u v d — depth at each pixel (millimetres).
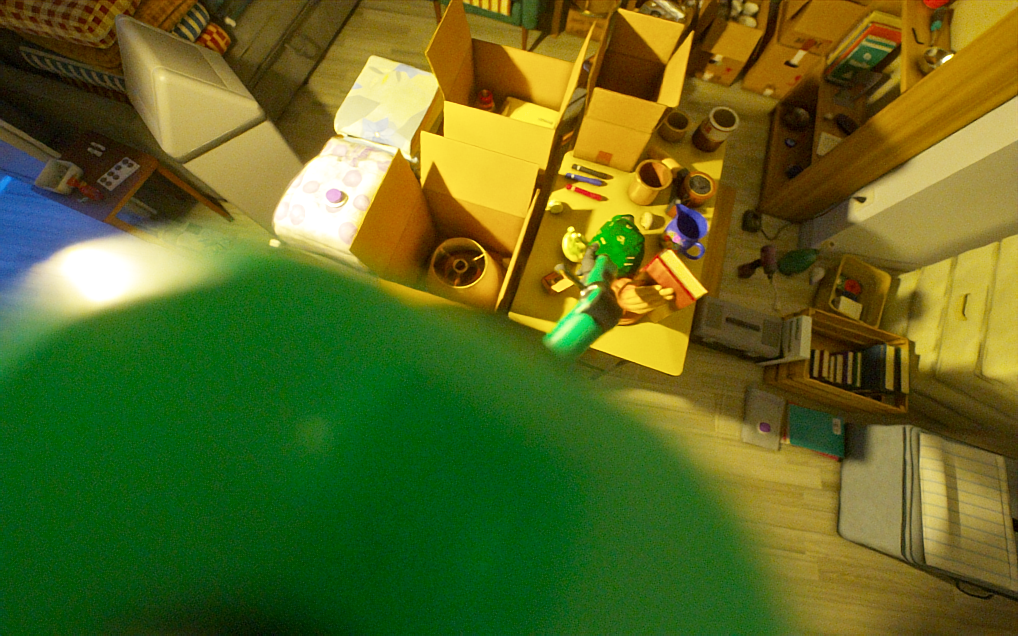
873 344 1647
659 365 952
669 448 67
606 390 73
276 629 54
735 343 1565
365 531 59
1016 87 1115
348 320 69
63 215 1795
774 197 1831
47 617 54
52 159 1322
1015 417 1382
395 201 1022
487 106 1274
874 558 1496
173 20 1319
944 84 1168
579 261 983
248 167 1382
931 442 1313
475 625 56
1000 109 1177
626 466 64
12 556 56
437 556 59
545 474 63
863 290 1851
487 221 1217
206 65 1186
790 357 1506
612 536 60
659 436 68
